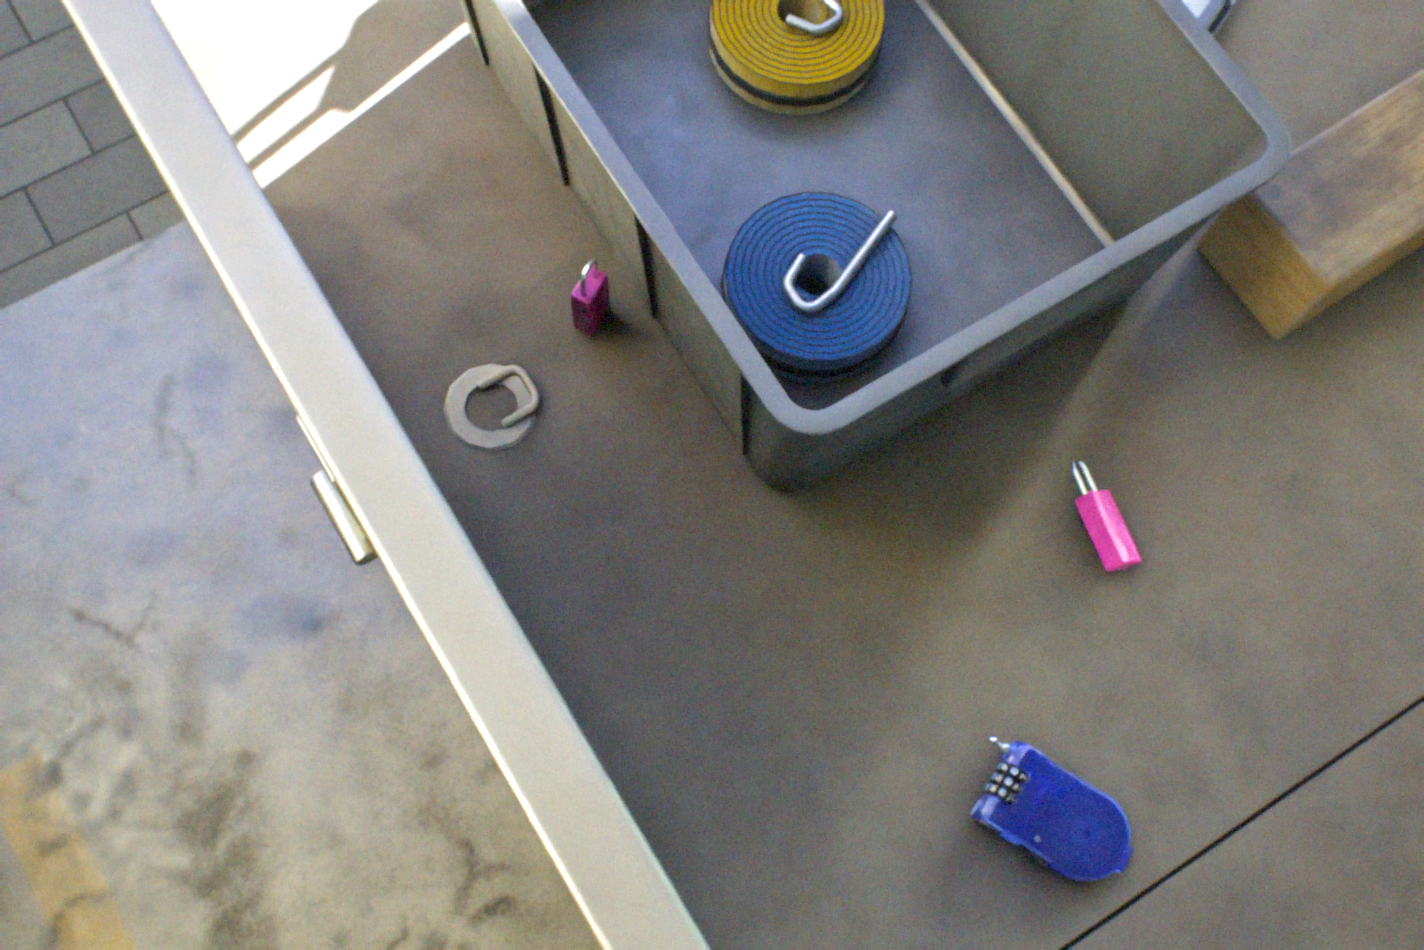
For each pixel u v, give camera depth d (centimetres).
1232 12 99.0
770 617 83.8
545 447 86.5
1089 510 84.7
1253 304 90.7
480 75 94.6
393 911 167.7
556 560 84.3
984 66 95.3
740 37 91.8
